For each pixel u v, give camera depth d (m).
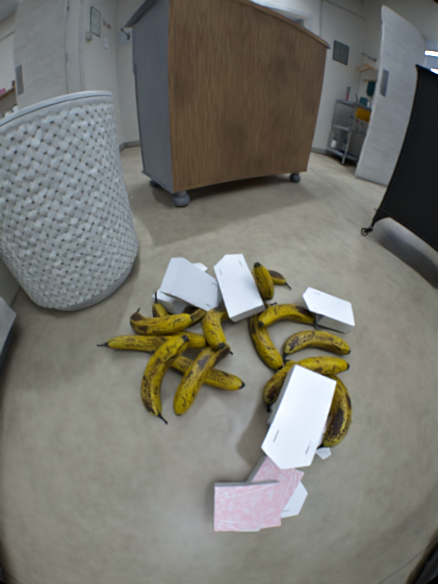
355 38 0.896
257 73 0.569
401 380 0.379
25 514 0.131
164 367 0.344
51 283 0.382
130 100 1.674
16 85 0.608
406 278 0.646
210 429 0.339
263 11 0.313
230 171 0.885
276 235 0.767
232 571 0.133
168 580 0.108
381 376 0.394
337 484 0.245
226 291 0.478
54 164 0.245
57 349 0.422
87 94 0.216
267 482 0.227
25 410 0.304
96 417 0.332
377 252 0.748
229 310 0.457
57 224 0.313
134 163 1.505
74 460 0.262
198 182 0.836
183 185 0.806
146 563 0.134
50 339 0.438
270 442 0.230
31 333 0.441
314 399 0.268
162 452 0.303
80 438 0.296
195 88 0.530
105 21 0.650
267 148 0.895
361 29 0.734
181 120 0.603
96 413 0.338
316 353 0.448
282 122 0.819
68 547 0.114
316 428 0.238
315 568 0.111
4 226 0.251
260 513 0.184
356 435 0.310
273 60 0.536
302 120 0.862
